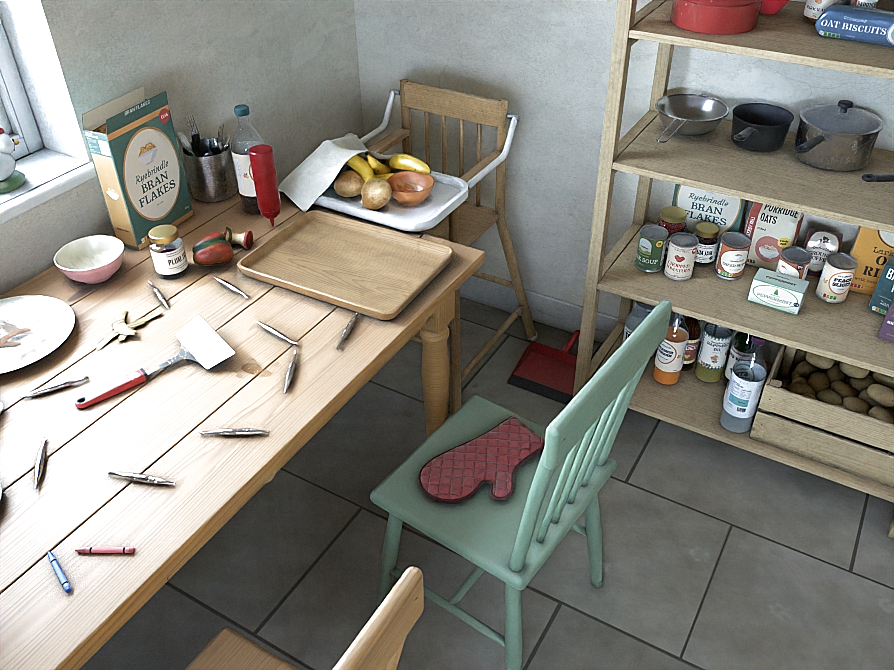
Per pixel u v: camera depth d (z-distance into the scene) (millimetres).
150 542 1240
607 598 2008
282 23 2359
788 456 2190
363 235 1955
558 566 2085
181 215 2022
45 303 1719
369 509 2245
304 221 1998
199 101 2173
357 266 1845
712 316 2068
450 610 1767
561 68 2365
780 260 2113
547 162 2560
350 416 2545
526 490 1703
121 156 1798
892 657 1873
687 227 2299
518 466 1737
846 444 2093
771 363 2504
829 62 1610
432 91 2338
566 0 2249
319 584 2053
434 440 1825
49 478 1348
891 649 1888
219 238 1833
